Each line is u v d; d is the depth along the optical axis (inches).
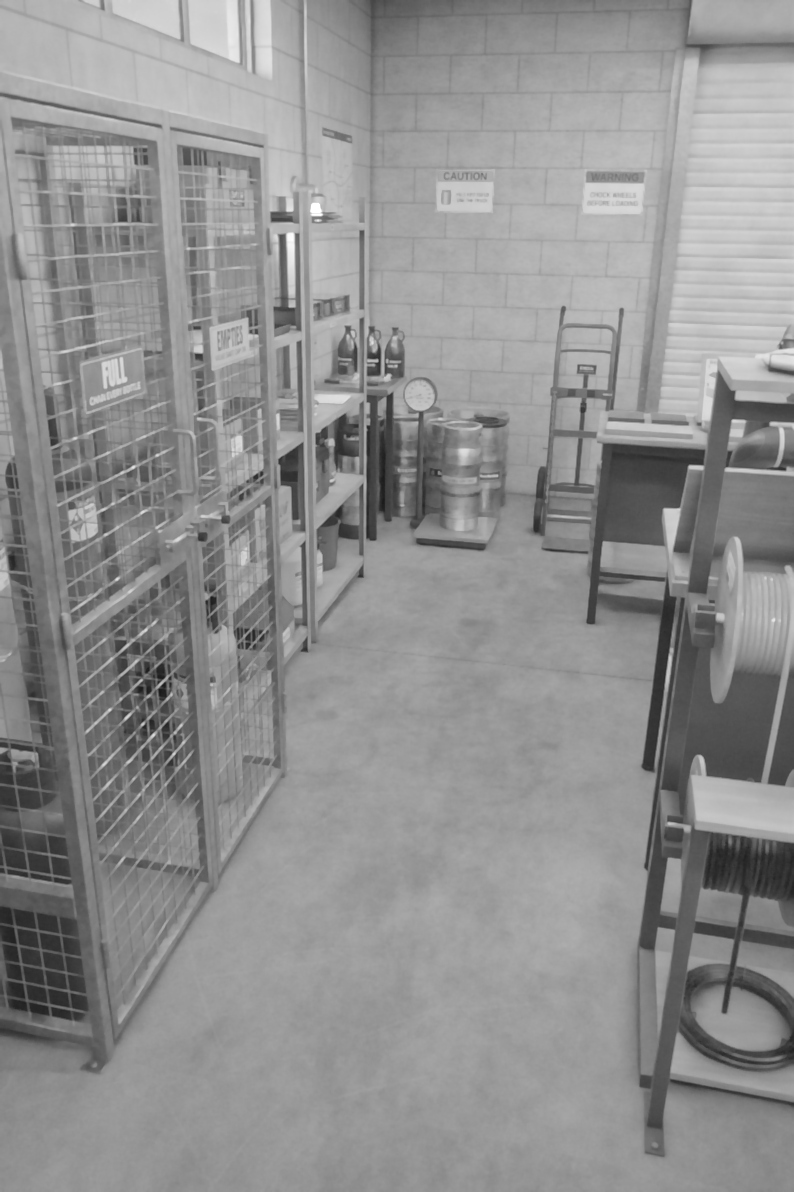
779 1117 79.80
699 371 234.39
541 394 247.05
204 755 98.79
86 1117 78.85
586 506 247.95
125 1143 76.70
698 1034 83.89
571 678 155.26
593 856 112.06
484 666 158.94
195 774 98.49
